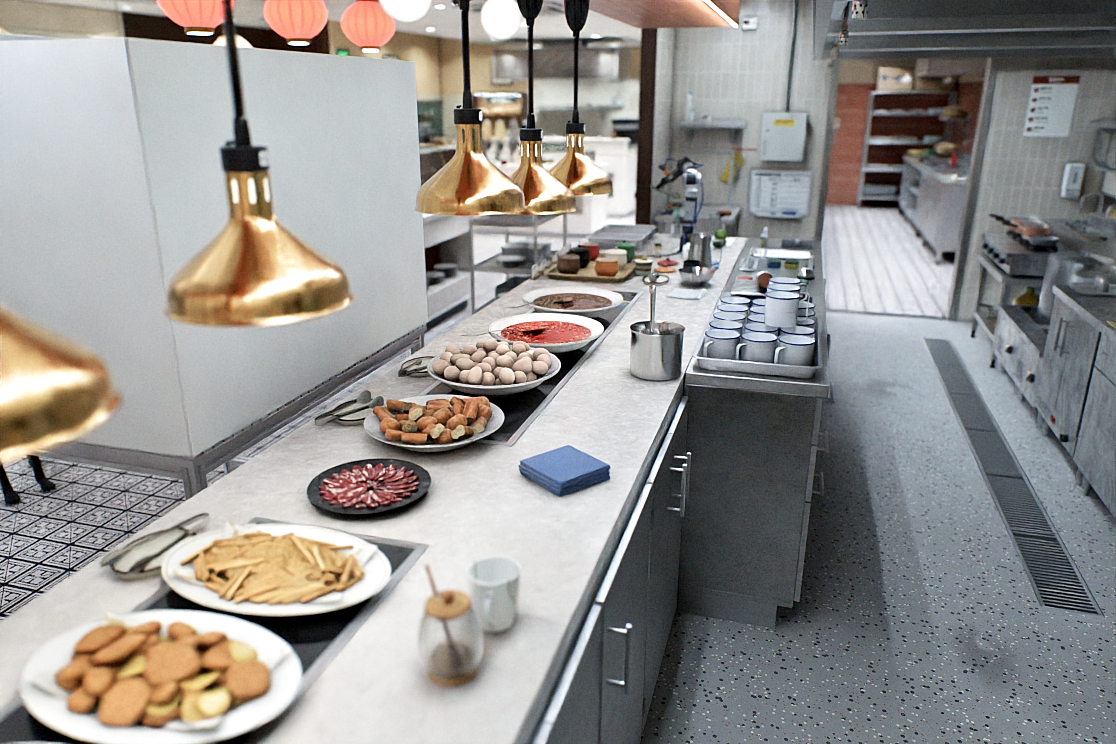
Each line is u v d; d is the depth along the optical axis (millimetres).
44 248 1908
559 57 11778
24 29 10742
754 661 2654
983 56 5833
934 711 2437
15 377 828
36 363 854
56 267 1915
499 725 1150
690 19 4283
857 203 13449
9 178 1875
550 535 1646
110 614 1328
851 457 4144
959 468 4019
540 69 11910
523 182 2611
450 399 2260
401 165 2833
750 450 2629
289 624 1371
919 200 10232
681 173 4611
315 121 2324
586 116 14361
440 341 2948
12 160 1856
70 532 3452
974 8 5760
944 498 3721
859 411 4746
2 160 1865
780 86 6475
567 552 1585
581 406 2328
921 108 12807
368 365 2780
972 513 3587
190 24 4371
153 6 11661
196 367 1957
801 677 2581
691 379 2613
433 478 1893
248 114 2048
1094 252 5081
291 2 5083
